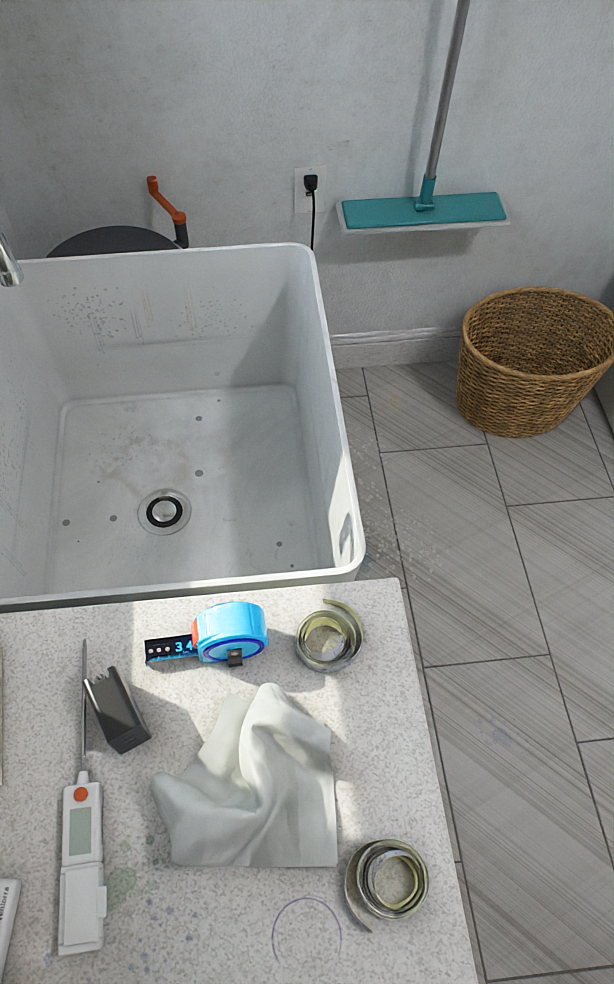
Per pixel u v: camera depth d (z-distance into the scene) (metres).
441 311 1.910
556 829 1.422
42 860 0.582
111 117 1.353
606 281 1.876
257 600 0.705
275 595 0.708
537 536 1.772
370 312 1.885
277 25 1.243
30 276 1.052
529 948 1.316
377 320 1.914
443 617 1.658
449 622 1.651
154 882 0.574
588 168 1.566
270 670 0.668
